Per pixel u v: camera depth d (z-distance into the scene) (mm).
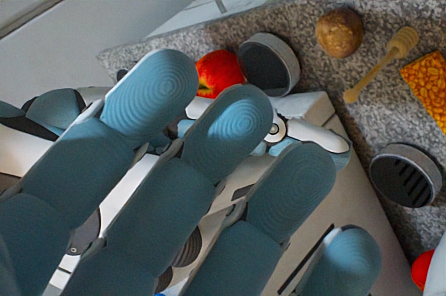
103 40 1085
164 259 126
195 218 129
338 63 629
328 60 636
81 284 113
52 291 1027
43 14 1015
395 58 575
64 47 1038
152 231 124
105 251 121
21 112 194
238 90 126
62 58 1035
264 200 124
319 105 640
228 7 891
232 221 128
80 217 118
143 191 128
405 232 737
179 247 129
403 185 640
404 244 754
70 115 191
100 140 118
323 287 112
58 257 111
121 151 120
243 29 696
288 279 611
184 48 800
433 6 512
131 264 120
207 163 128
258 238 124
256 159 213
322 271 113
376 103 630
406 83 586
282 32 656
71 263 210
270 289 596
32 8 1005
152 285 123
